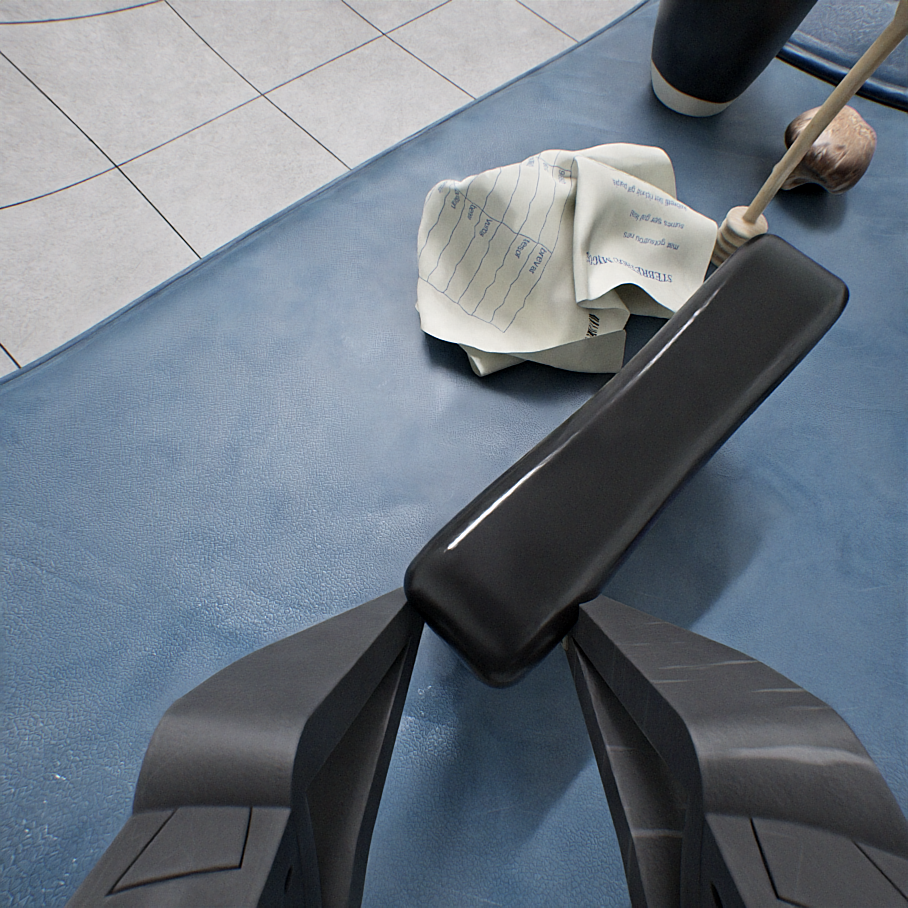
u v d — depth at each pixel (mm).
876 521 225
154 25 1413
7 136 1231
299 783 65
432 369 243
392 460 225
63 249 1126
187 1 1456
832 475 232
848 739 63
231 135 1281
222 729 66
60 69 1322
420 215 278
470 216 217
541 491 123
